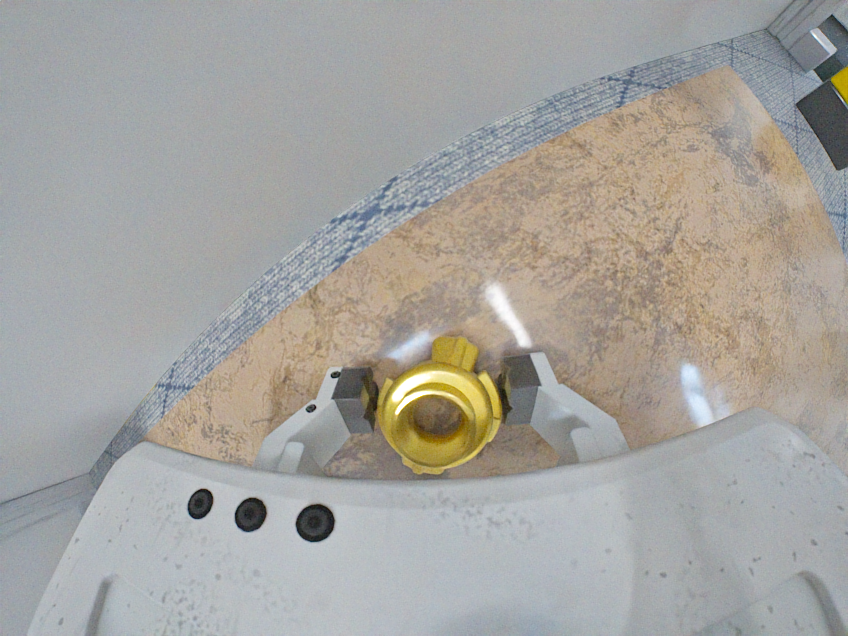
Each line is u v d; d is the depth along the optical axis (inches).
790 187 3.04
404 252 4.44
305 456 2.62
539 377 3.15
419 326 4.37
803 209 2.96
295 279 4.80
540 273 4.13
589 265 4.01
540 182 4.15
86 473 6.41
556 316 4.07
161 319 3.74
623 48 3.18
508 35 2.46
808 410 2.83
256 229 3.69
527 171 4.19
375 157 3.83
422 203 4.51
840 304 2.63
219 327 5.06
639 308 3.85
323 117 2.63
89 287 2.06
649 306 3.82
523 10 2.08
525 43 2.67
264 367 4.77
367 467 4.43
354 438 4.47
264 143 2.48
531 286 4.14
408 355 4.38
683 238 3.71
